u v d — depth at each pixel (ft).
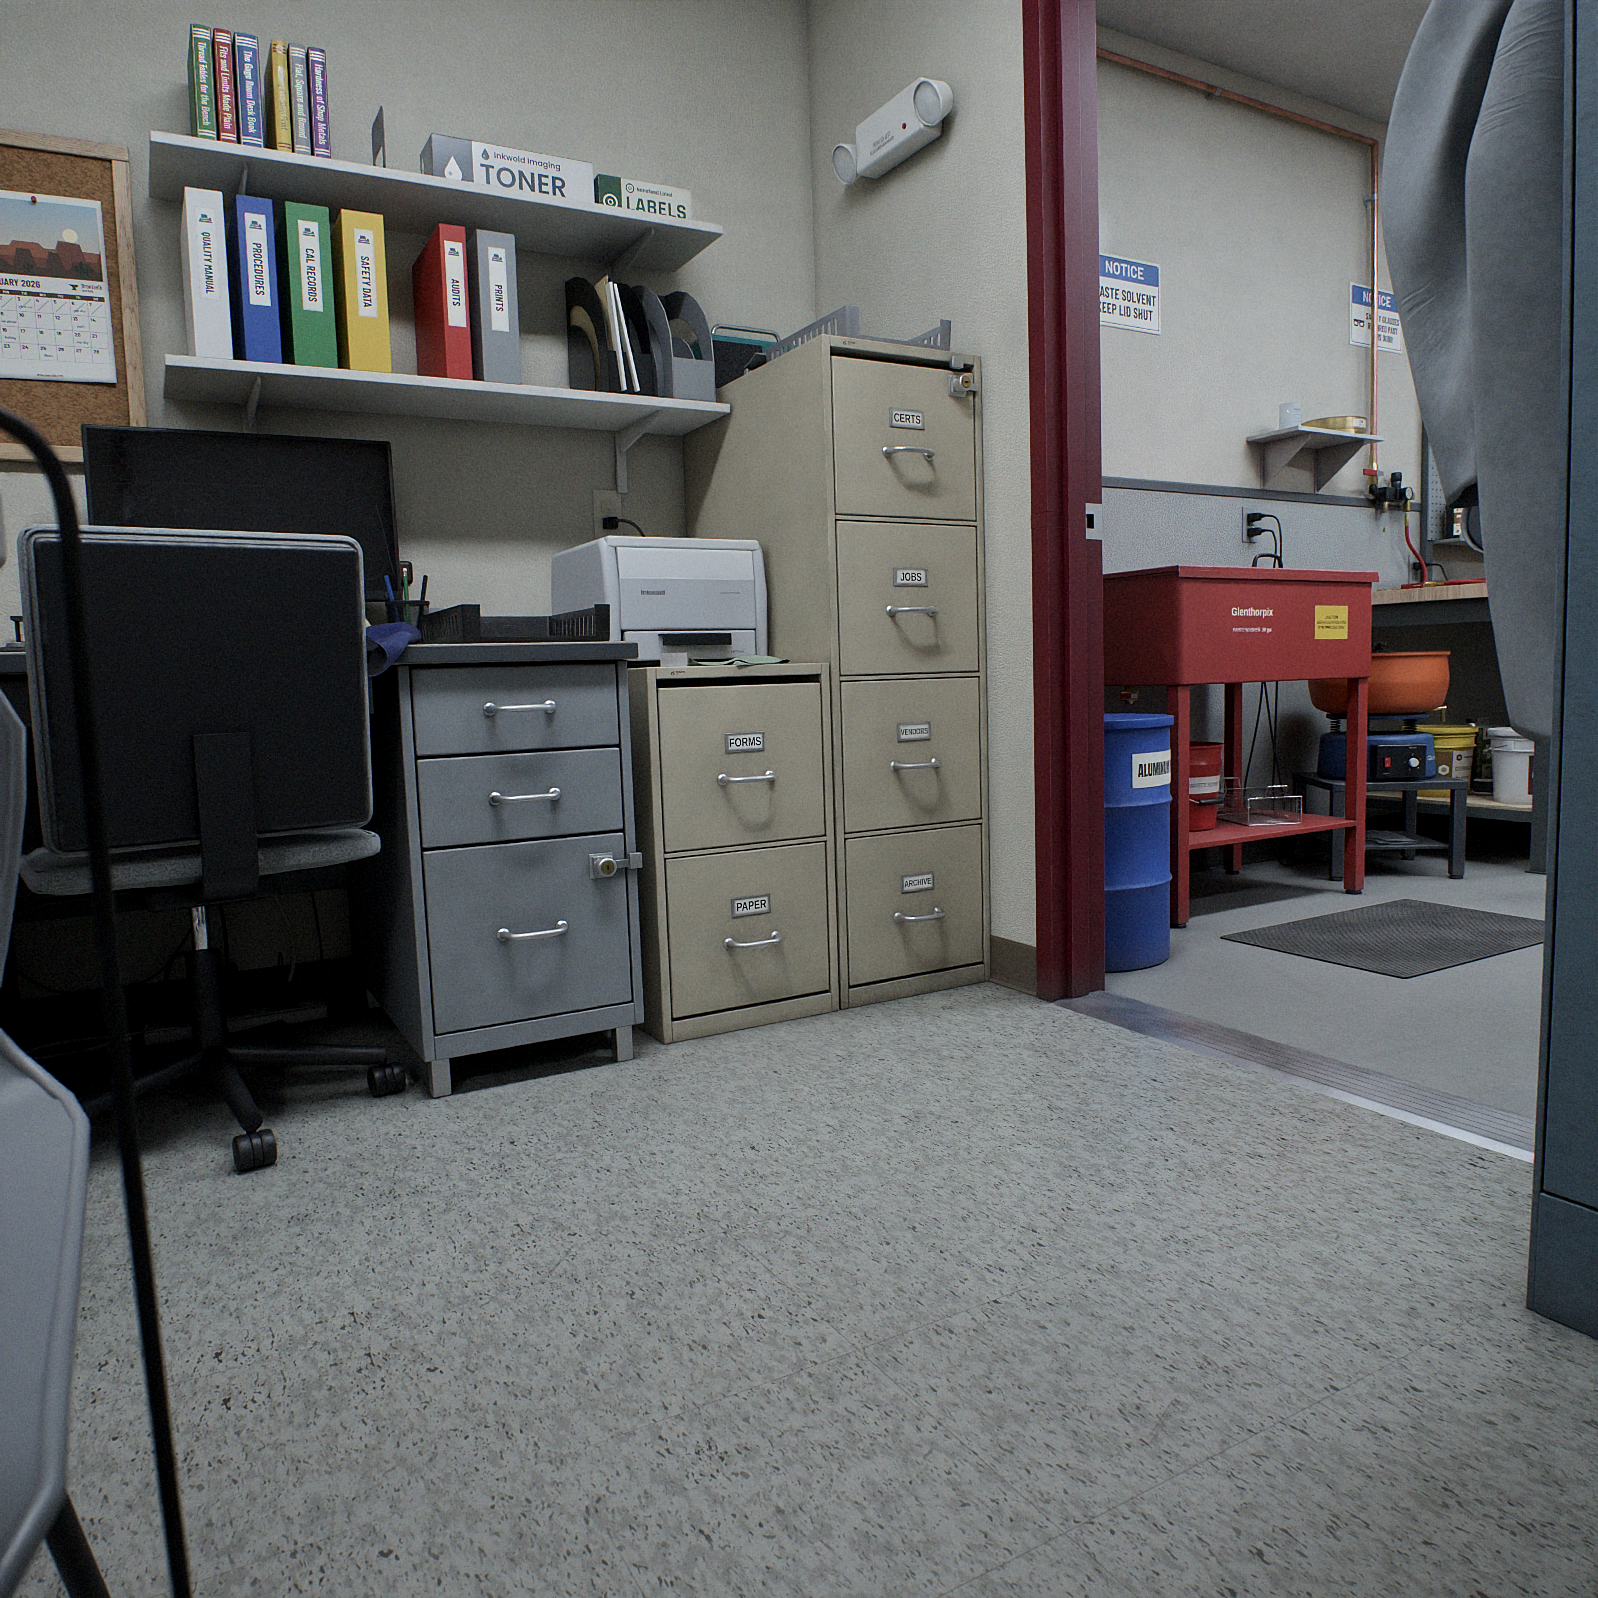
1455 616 12.306
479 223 7.931
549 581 8.798
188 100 7.369
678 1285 4.287
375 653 5.836
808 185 9.612
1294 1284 4.142
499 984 6.373
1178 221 11.692
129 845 5.150
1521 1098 5.798
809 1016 7.651
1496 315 3.872
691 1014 7.223
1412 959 8.511
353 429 8.029
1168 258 11.660
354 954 8.146
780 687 7.354
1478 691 14.888
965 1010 7.674
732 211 9.296
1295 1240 4.461
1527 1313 3.887
